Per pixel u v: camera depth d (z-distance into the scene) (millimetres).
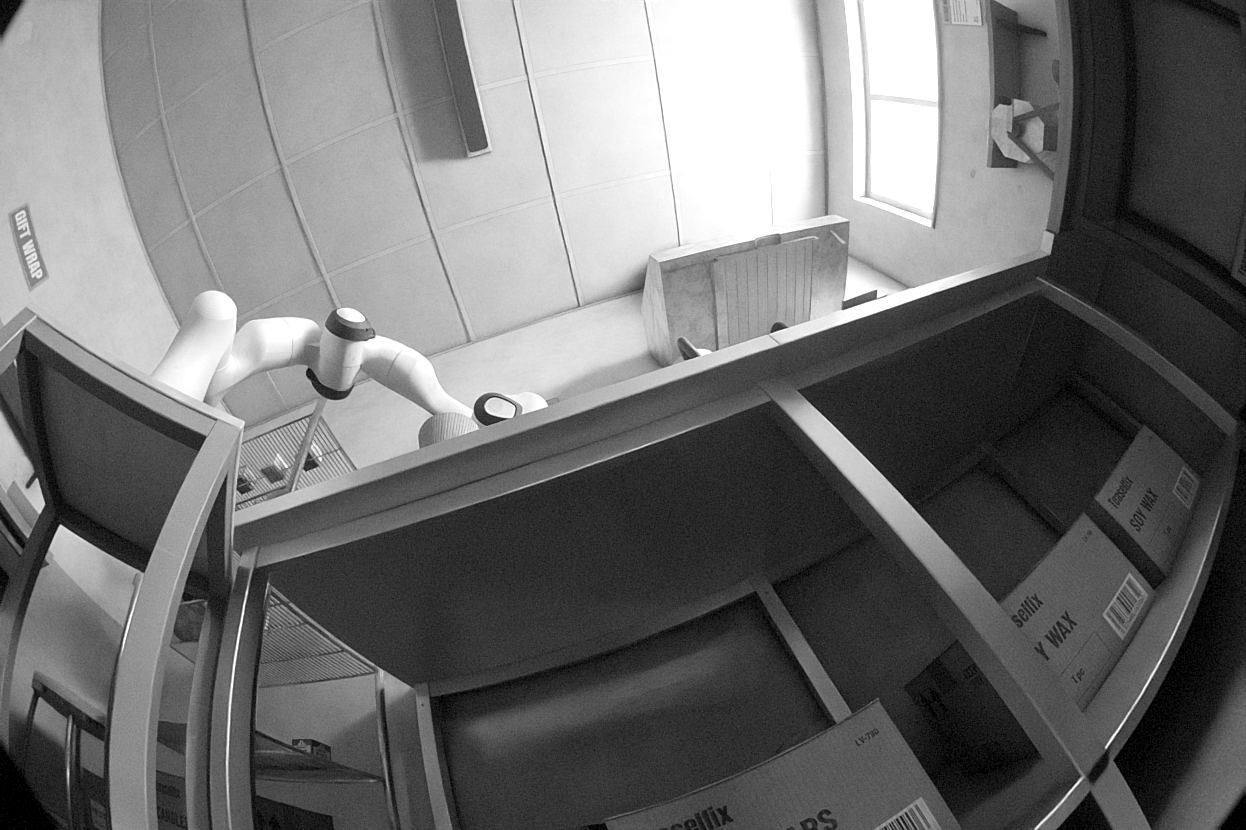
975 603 317
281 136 1359
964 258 1662
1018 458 1118
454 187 1815
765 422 692
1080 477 979
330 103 1382
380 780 593
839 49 1782
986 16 828
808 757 360
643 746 744
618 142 1948
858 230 2309
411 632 711
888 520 417
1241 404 454
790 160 2262
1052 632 357
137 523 353
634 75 1779
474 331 2236
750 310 1586
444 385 1968
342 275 1825
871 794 304
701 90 1907
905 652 789
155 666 143
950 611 333
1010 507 996
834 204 2418
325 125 1427
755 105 2024
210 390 590
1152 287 787
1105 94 546
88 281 832
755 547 909
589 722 800
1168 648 166
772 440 723
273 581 539
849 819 287
